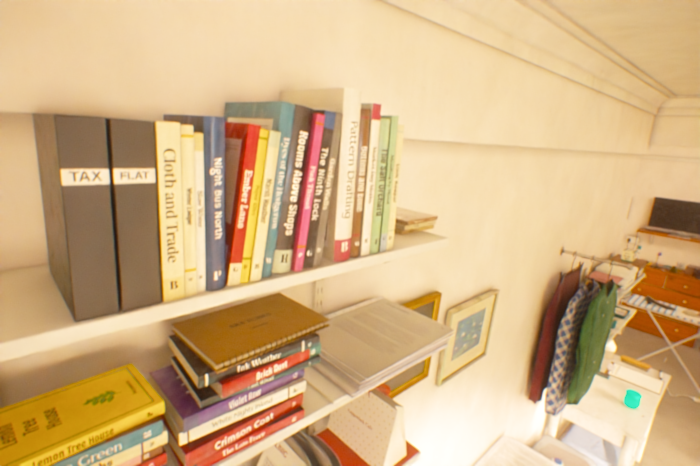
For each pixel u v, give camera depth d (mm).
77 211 374
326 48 743
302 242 571
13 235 521
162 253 437
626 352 4704
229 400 544
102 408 466
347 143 591
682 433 3390
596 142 1980
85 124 363
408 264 1157
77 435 424
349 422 971
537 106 1423
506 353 1869
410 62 911
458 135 1112
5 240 516
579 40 1391
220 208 473
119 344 643
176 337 601
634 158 2793
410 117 952
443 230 1249
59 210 388
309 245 584
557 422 2574
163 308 444
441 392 1484
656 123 2750
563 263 2179
